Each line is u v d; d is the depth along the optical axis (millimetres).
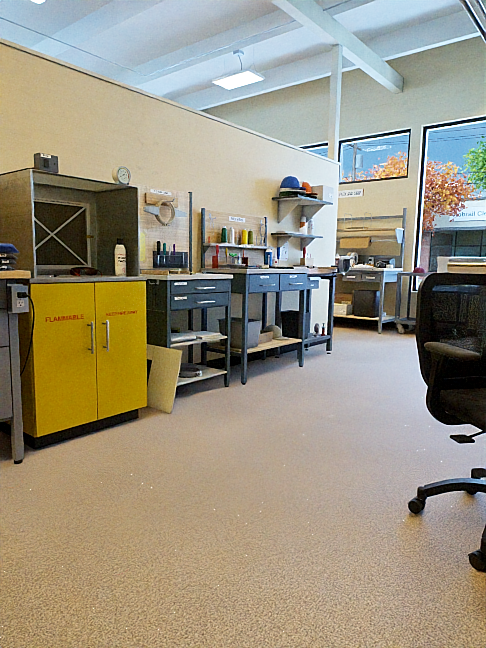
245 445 2445
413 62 6536
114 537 1615
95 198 2883
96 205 2883
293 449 2404
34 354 2227
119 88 3099
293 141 7882
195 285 3185
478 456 2358
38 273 2654
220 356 4165
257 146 4270
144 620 1246
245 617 1263
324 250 5398
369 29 5892
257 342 3840
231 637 1195
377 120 6936
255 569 1461
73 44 5850
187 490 1955
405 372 4166
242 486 1998
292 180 4420
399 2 5273
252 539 1618
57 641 1172
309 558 1520
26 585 1371
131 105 3184
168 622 1240
